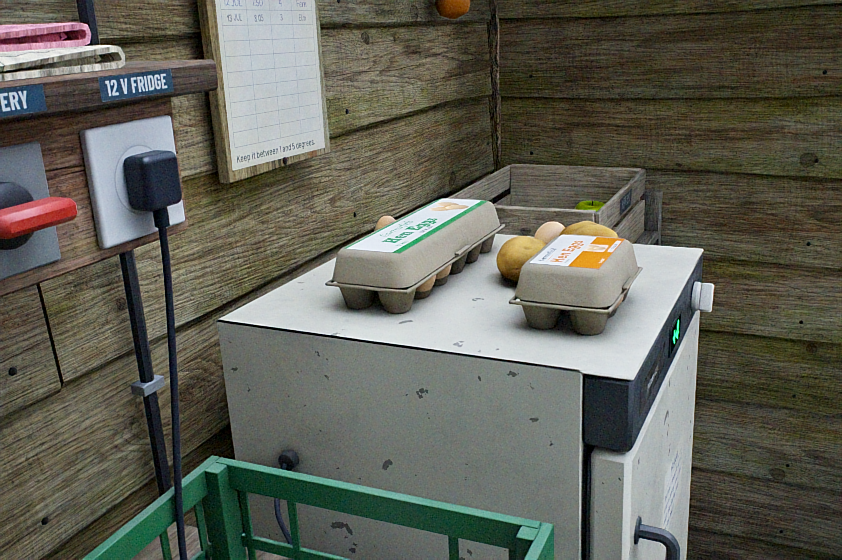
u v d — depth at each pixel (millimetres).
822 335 1701
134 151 602
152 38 919
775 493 1850
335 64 1266
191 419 1034
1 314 782
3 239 504
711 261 1762
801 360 1740
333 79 1263
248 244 1108
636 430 787
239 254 1092
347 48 1295
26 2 773
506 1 1779
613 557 813
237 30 999
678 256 1095
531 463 822
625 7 1678
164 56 946
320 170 1256
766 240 1695
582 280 826
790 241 1676
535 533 585
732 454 1861
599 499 801
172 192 607
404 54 1465
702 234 1747
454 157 1694
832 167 1602
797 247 1673
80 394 880
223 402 1088
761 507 1871
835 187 1617
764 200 1679
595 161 1798
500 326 885
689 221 1752
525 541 581
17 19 765
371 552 950
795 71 1582
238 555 722
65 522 868
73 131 564
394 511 638
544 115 1822
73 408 872
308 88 1145
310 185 1234
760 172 1660
